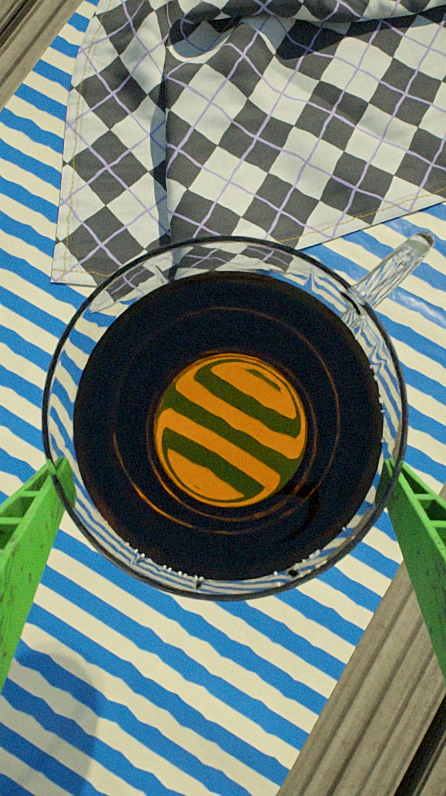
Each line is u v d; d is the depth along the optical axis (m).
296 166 0.359
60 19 0.381
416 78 0.373
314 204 0.357
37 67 0.374
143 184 0.359
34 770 0.304
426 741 0.322
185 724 0.306
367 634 0.317
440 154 0.364
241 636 0.316
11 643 0.129
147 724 0.308
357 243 0.355
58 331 0.345
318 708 0.310
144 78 0.362
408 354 0.342
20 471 0.331
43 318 0.346
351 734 0.309
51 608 0.317
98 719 0.309
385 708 0.311
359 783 0.305
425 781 0.305
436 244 0.354
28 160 0.363
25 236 0.355
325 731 0.309
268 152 0.360
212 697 0.308
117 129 0.365
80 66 0.373
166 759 0.305
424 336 0.344
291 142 0.361
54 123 0.368
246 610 0.318
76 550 0.322
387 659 0.315
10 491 0.329
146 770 0.304
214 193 0.349
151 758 0.305
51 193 0.359
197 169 0.351
